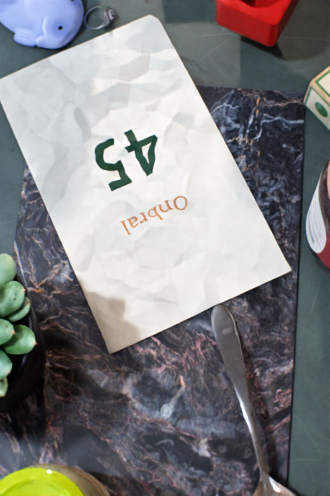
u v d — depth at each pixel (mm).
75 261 579
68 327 568
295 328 563
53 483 433
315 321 564
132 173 595
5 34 636
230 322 561
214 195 588
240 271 572
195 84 616
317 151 598
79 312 571
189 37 628
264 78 615
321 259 535
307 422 546
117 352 562
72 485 434
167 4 637
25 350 463
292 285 569
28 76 621
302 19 628
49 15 613
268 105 607
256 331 562
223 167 593
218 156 595
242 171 593
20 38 626
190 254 577
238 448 541
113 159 599
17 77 622
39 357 524
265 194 588
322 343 560
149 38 626
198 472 538
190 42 626
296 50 621
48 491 433
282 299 567
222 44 625
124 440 546
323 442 542
